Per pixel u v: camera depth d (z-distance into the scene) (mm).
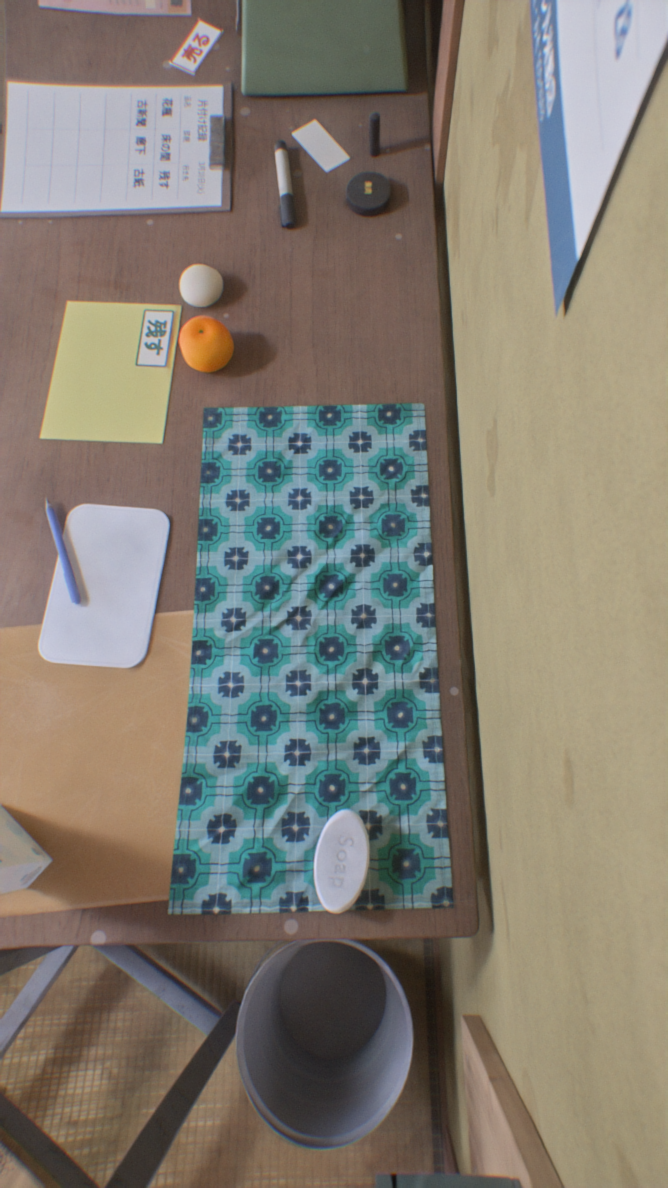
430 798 752
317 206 989
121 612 817
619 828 345
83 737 779
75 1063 1321
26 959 1055
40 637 810
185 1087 945
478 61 704
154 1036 1329
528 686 533
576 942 426
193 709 785
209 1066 1034
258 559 836
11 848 692
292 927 719
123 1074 1314
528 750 539
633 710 322
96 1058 1322
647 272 296
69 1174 715
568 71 396
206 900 727
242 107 1044
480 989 830
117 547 840
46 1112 1304
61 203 993
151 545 840
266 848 741
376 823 746
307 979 1347
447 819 746
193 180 1001
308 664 797
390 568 829
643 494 305
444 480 862
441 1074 1301
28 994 1232
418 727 774
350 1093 1178
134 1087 1308
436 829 743
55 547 846
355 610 815
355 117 1035
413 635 804
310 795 755
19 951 1009
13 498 867
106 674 799
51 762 772
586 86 363
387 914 721
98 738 779
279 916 722
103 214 987
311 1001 1336
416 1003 1335
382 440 879
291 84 1022
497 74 610
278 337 928
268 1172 1269
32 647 810
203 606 820
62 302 950
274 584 826
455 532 947
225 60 1070
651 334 293
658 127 286
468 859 734
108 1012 1342
